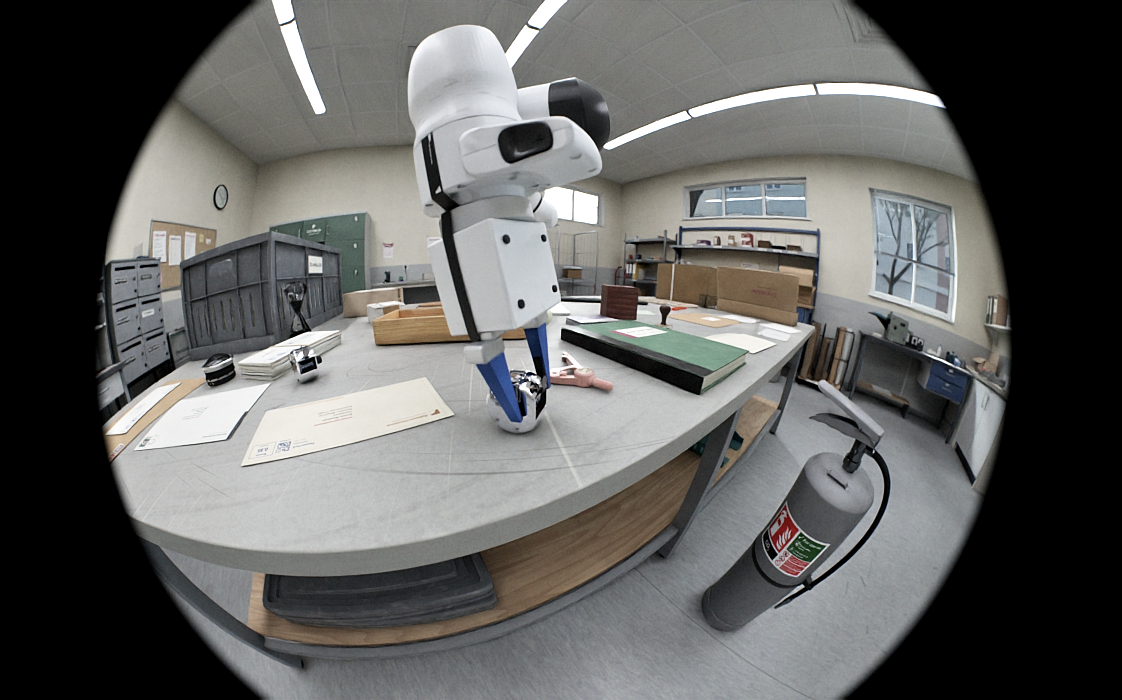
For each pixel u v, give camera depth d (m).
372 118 1.837
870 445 0.199
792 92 0.846
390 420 0.206
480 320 0.160
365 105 1.541
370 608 0.247
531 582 0.469
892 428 0.878
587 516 0.692
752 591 0.308
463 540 0.115
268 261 0.329
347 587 0.274
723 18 0.484
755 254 2.866
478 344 0.160
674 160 3.300
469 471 0.160
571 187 4.452
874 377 1.466
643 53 1.168
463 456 0.175
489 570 0.492
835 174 1.436
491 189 0.140
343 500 0.110
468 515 0.124
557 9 0.763
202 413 0.108
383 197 2.879
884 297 1.302
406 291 3.467
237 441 0.110
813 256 1.920
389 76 1.231
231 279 0.279
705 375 0.275
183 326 0.620
